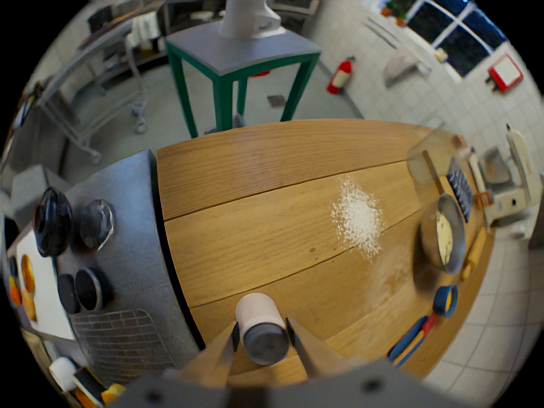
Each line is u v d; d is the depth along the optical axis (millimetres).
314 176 285
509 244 292
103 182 197
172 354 171
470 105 523
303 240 257
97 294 139
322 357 70
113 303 163
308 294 240
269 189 263
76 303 119
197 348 185
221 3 974
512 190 326
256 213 250
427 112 897
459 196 367
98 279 153
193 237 222
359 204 294
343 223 278
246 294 221
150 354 159
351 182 301
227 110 423
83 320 128
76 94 822
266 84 1480
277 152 280
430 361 205
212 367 61
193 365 60
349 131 334
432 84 730
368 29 895
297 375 203
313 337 98
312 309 236
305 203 271
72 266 146
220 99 367
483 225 500
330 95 1651
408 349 230
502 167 350
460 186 389
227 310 210
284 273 239
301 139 298
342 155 311
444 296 270
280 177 271
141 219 207
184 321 192
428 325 254
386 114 1283
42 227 78
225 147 262
